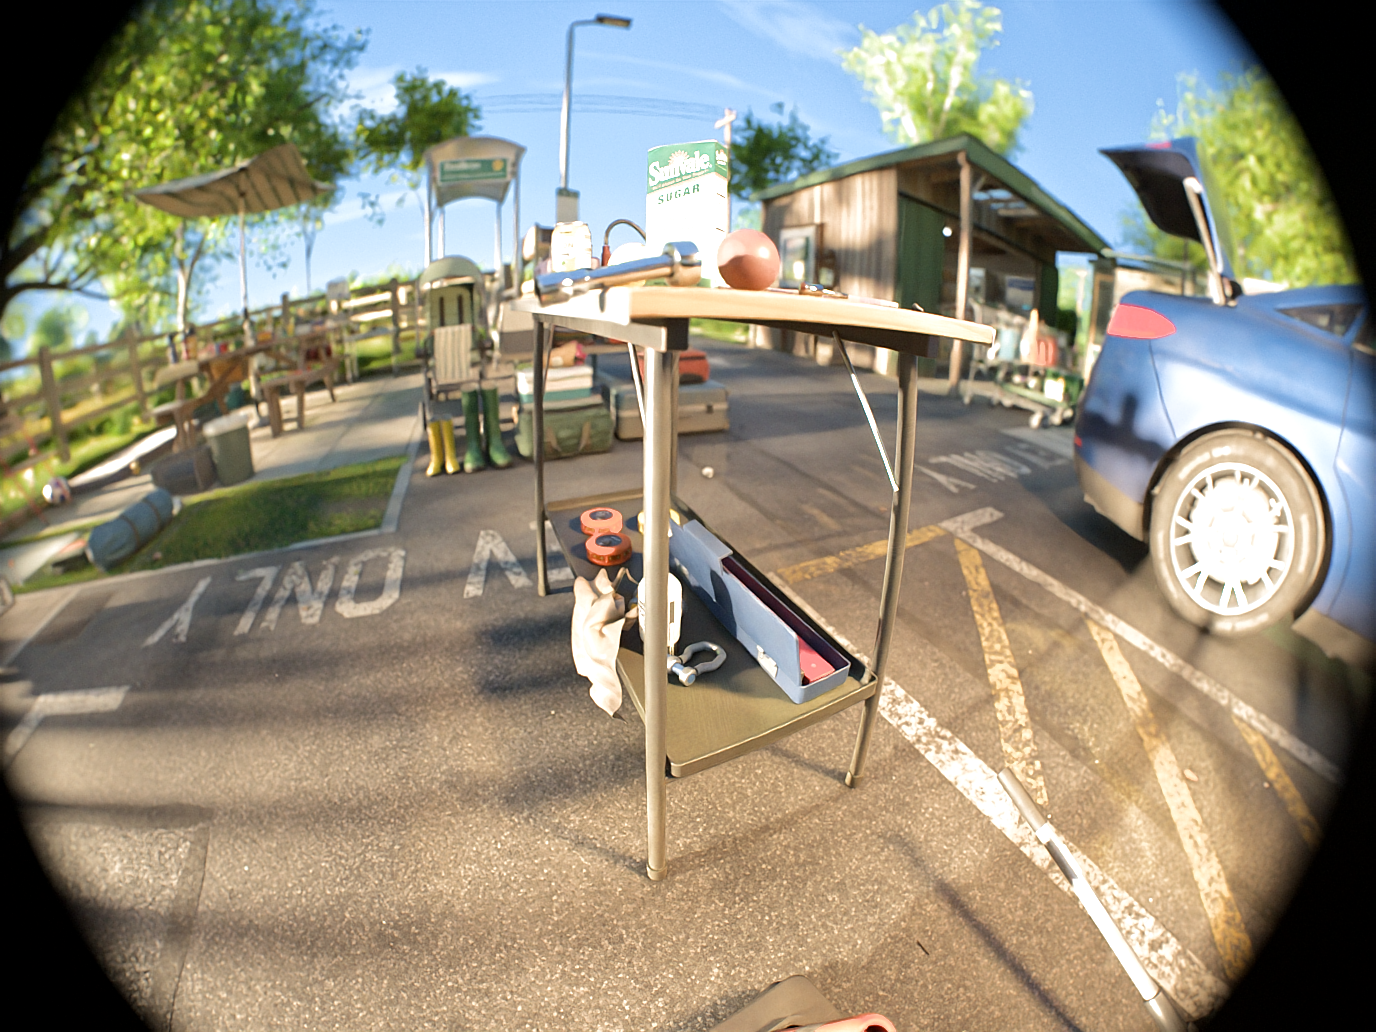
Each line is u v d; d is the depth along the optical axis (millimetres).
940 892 556
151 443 2853
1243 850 375
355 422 3332
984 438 3166
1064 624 1161
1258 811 420
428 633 1156
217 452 1991
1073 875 393
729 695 696
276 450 2719
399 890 543
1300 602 709
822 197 5911
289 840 556
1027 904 490
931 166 4679
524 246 4644
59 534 1353
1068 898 471
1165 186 1287
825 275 6086
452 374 2459
